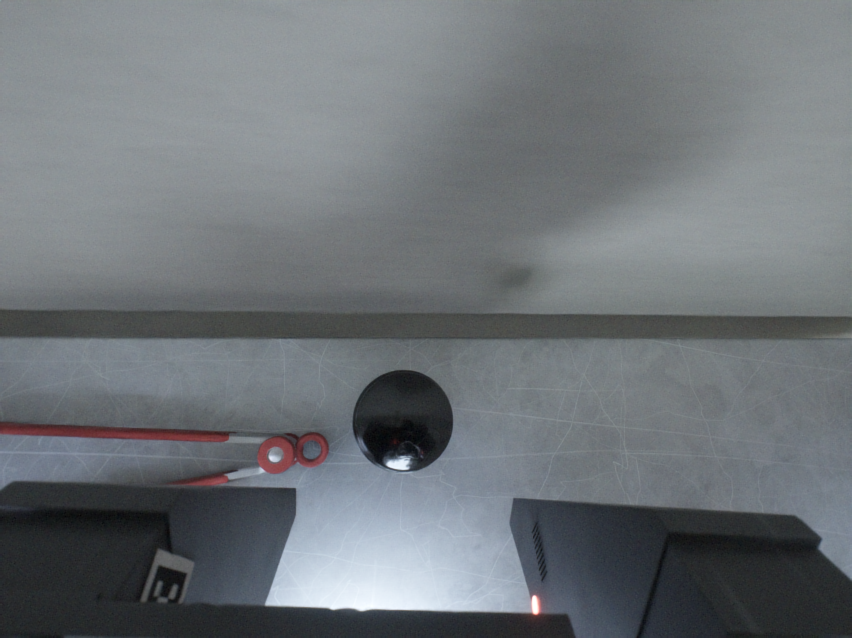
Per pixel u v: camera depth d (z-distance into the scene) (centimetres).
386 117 9.2
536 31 7.1
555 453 24.2
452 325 32.8
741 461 25.4
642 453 24.8
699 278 21.5
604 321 32.3
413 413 20.9
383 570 22.0
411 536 22.5
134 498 6.6
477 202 13.1
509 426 24.2
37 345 22.2
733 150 10.6
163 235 15.2
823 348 27.6
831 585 6.4
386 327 33.2
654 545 7.2
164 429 20.6
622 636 8.0
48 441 21.4
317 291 22.7
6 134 9.5
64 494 6.6
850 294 25.3
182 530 6.9
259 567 11.4
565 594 10.6
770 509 25.0
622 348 26.0
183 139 9.8
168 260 17.7
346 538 22.1
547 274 20.4
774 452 25.8
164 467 21.8
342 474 22.7
